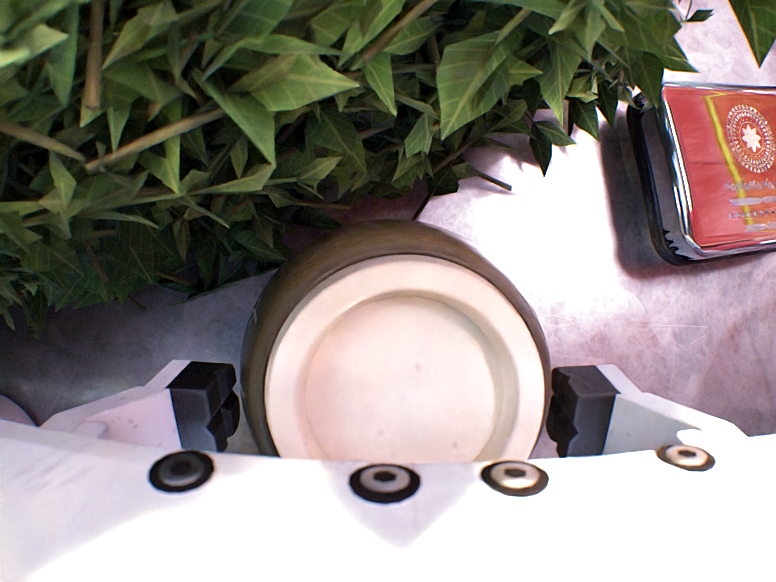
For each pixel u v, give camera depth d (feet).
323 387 0.279
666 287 0.572
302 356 0.260
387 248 0.288
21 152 0.240
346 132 0.301
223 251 0.529
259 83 0.211
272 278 0.363
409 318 0.283
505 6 0.246
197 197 0.298
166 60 0.188
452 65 0.246
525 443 0.263
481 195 0.566
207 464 0.167
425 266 0.264
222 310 0.548
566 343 0.563
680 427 0.232
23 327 0.535
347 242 0.305
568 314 0.565
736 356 0.574
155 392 0.282
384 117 0.338
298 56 0.200
